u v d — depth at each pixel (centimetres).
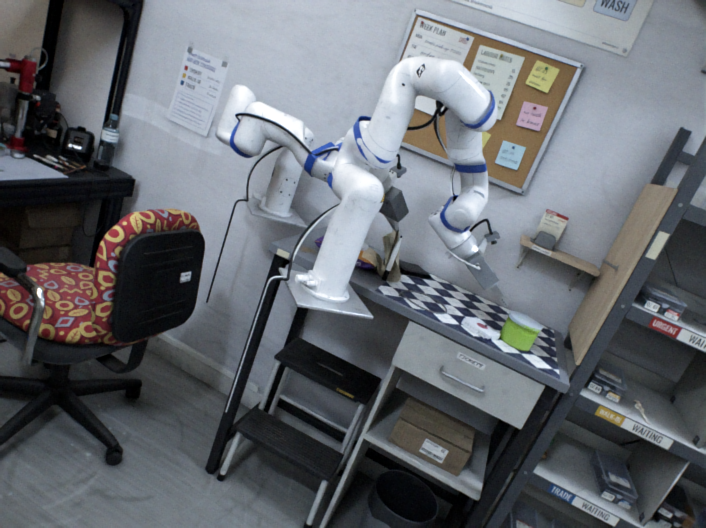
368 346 200.6
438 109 110.7
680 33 146.6
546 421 144.9
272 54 190.6
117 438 182.5
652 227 125.8
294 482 193.3
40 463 161.5
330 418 213.0
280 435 177.9
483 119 111.0
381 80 178.8
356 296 134.0
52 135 213.7
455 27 165.8
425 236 184.3
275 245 152.7
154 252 140.2
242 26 192.5
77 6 216.2
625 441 174.3
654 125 153.5
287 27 186.6
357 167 122.9
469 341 138.2
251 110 137.7
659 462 148.7
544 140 162.9
